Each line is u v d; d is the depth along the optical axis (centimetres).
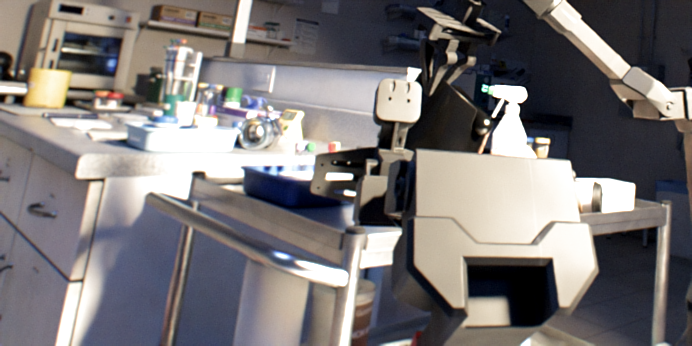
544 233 31.9
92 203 109.9
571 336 146.1
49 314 110.8
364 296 113.1
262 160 132.3
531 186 33.9
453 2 85.1
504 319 30.2
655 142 574.5
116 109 204.1
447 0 85.7
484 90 552.6
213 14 421.6
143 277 115.1
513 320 30.3
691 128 85.7
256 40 450.2
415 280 28.4
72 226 111.8
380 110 67.2
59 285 110.2
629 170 586.5
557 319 324.6
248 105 185.0
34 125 146.6
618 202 132.3
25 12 362.9
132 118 191.0
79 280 110.2
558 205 33.7
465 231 30.5
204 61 237.7
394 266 31.3
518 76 672.7
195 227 88.0
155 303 116.4
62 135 132.6
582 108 634.8
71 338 107.3
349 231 78.1
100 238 110.3
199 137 126.6
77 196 113.1
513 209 32.6
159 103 353.9
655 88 81.7
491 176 33.4
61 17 334.0
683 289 408.2
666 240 134.1
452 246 29.7
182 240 108.8
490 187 33.0
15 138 142.2
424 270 28.5
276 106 190.5
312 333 111.7
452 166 33.0
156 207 98.1
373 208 51.1
